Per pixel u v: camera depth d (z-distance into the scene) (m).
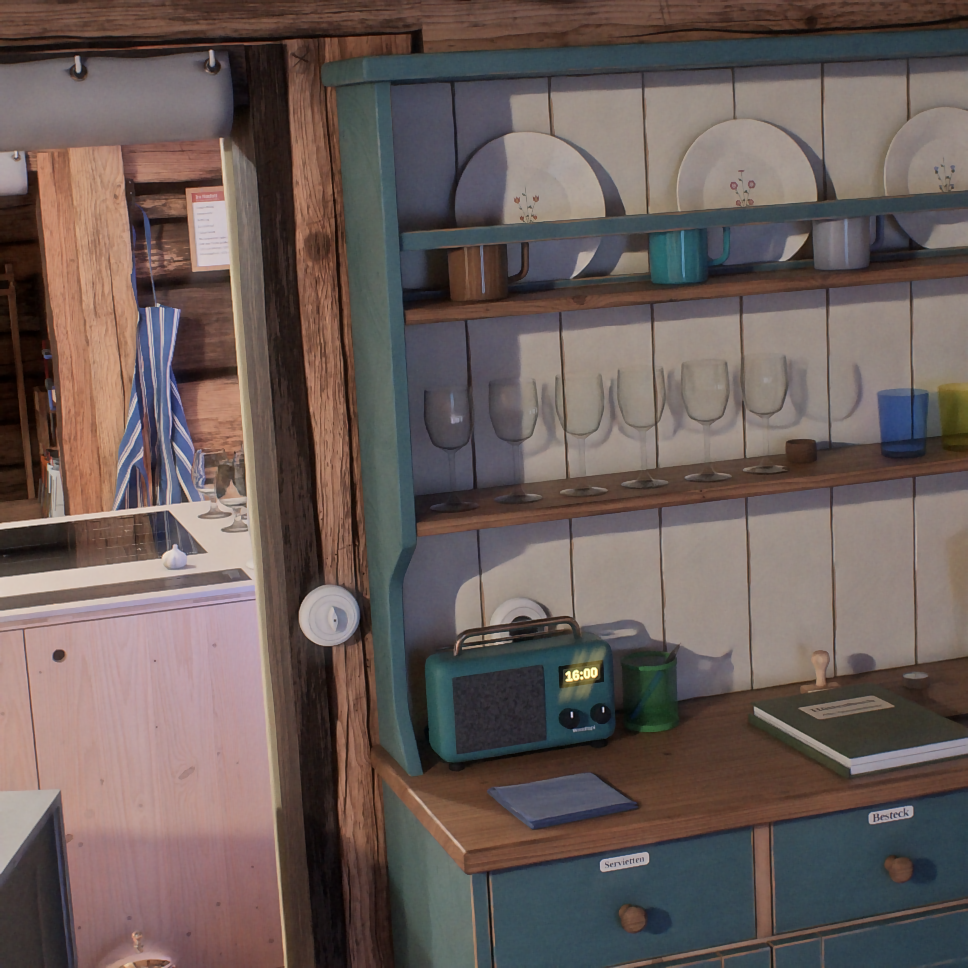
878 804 2.610
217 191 5.669
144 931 3.865
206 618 3.801
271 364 2.703
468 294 2.597
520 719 2.707
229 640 3.822
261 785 3.890
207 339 5.748
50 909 2.344
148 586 3.840
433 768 2.722
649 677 2.812
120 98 2.558
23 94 2.522
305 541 2.759
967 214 2.945
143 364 5.638
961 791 2.647
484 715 2.689
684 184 2.801
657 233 2.680
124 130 2.590
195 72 2.586
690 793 2.567
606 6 2.779
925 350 2.995
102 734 3.775
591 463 2.857
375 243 2.553
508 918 2.471
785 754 2.699
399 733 2.720
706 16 2.825
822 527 2.990
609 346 2.836
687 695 2.965
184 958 3.899
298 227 2.687
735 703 2.939
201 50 2.605
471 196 2.713
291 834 2.930
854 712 2.768
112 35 2.577
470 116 2.718
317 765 2.816
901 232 2.950
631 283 2.745
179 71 2.580
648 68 2.610
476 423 2.793
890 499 3.018
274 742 3.013
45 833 2.338
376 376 2.624
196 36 2.612
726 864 2.554
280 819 3.036
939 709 2.857
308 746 2.807
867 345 2.963
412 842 2.714
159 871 3.854
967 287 3.000
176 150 5.630
